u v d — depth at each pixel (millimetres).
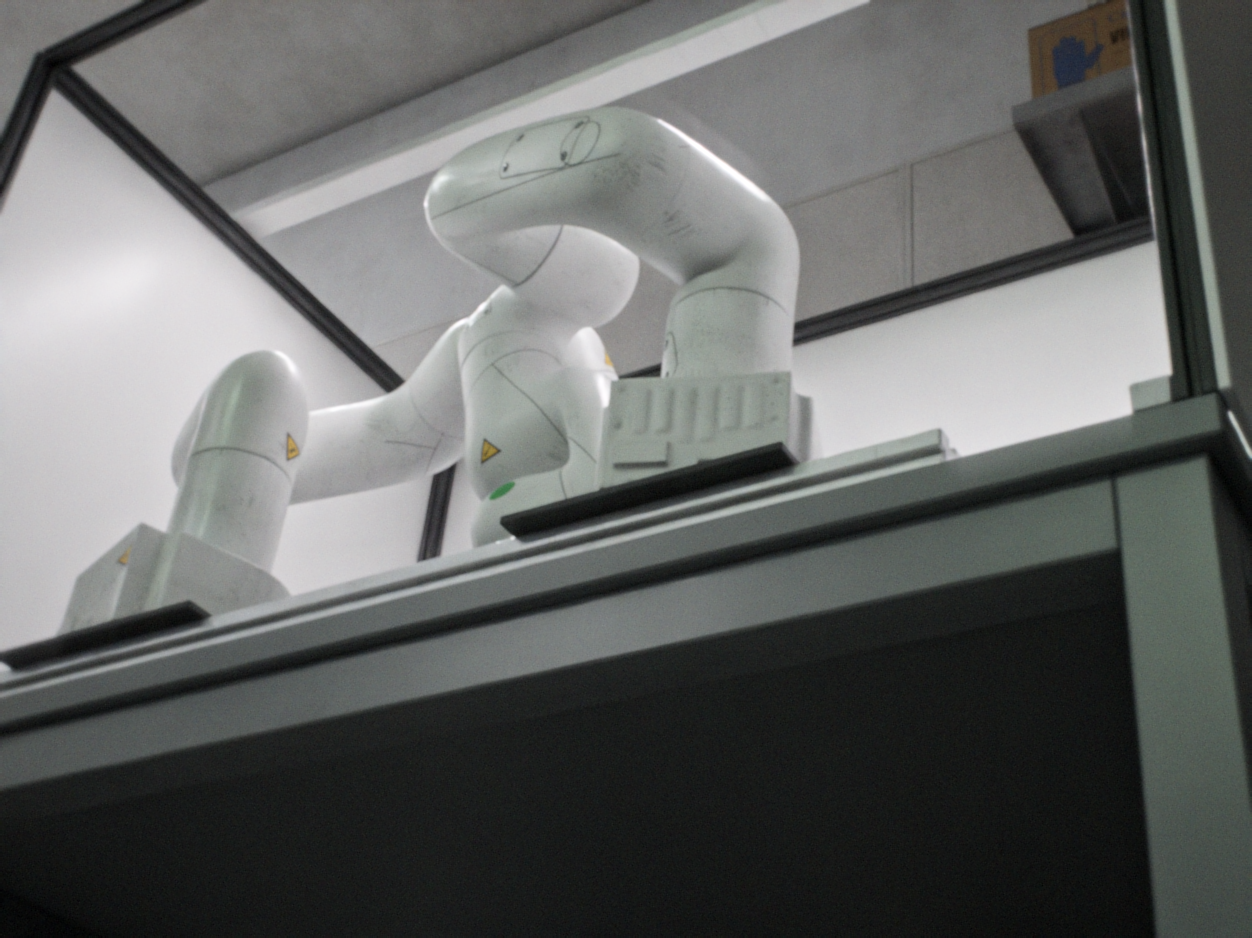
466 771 1116
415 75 3997
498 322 1294
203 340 1818
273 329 1924
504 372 1247
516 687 921
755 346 1036
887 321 1895
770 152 3266
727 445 941
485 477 1205
